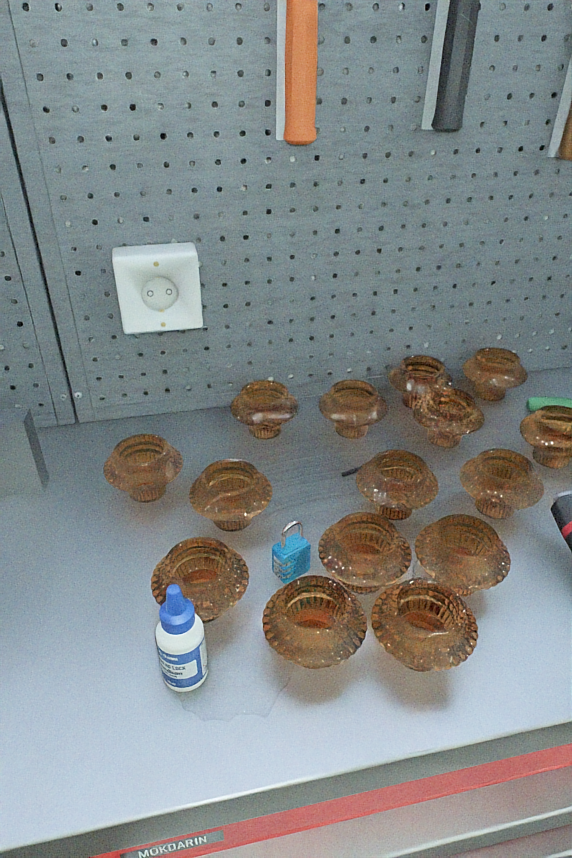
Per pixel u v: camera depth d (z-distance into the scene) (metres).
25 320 0.657
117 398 0.733
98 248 0.653
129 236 0.631
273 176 0.628
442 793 0.474
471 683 0.462
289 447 0.704
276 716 0.440
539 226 0.725
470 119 0.639
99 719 0.438
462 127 0.642
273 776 0.406
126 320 0.643
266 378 0.762
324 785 0.413
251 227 0.653
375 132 0.626
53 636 0.495
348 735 0.429
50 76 0.540
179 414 0.760
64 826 0.382
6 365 0.680
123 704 0.448
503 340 0.807
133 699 0.451
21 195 0.588
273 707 0.446
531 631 0.500
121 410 0.743
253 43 0.559
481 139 0.653
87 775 0.407
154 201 0.617
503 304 0.776
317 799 0.423
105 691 0.456
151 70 0.554
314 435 0.724
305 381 0.777
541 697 0.453
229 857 0.441
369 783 0.426
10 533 0.590
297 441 0.714
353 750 0.421
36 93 0.545
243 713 0.442
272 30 0.557
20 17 0.513
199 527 0.598
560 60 0.625
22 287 0.637
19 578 0.545
